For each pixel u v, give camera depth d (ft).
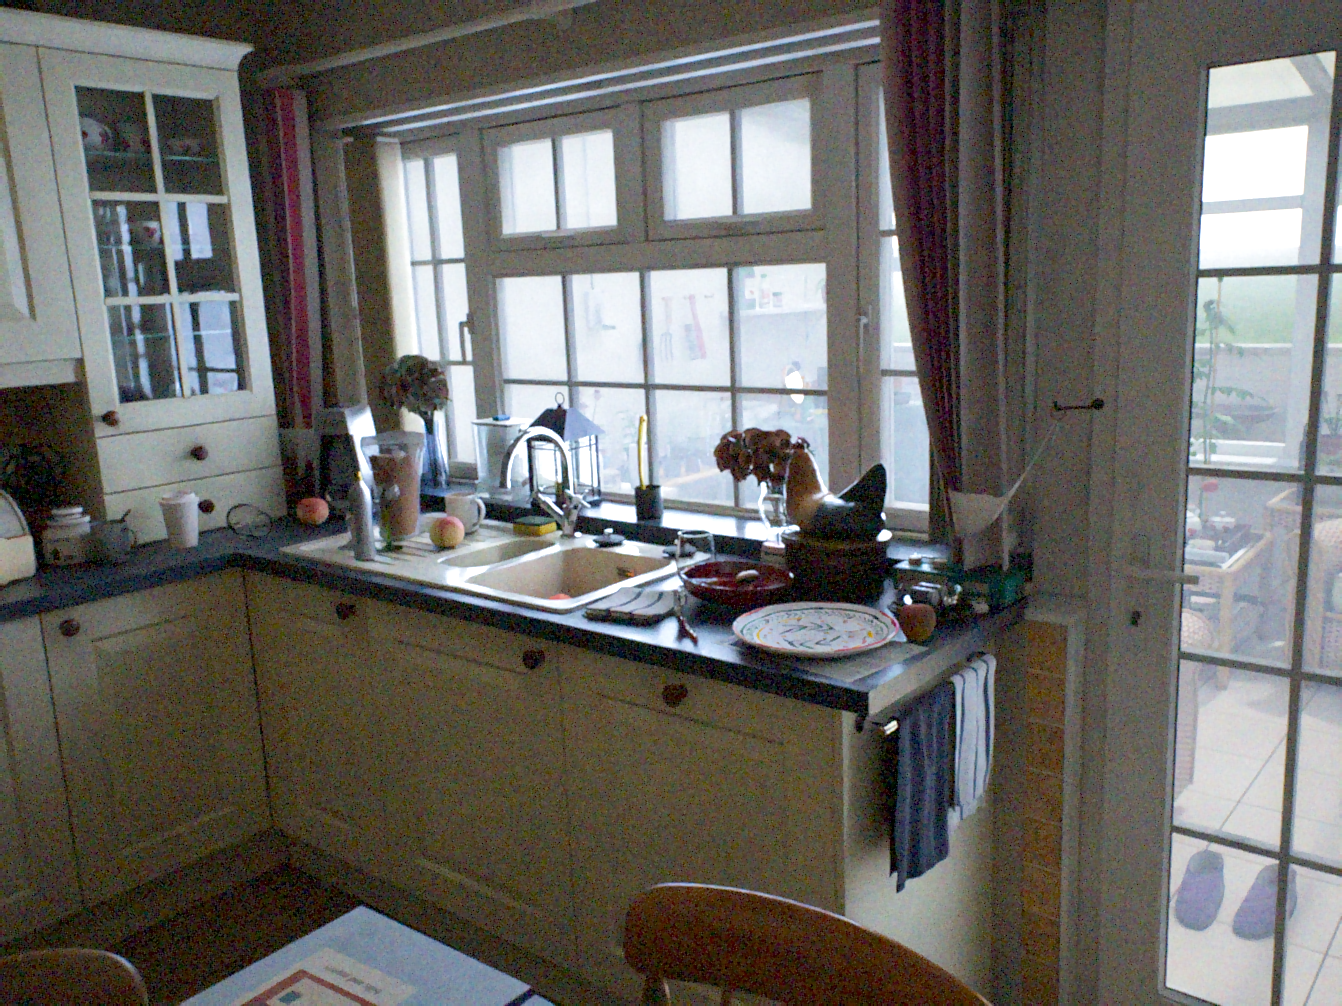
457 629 7.720
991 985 7.727
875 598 7.152
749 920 4.119
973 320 6.616
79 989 3.930
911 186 6.603
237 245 10.000
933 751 6.199
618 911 7.210
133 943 9.085
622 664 6.767
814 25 7.262
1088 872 7.319
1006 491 6.739
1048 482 7.200
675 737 6.598
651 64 8.129
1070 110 6.718
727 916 4.161
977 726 6.611
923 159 6.534
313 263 10.858
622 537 8.823
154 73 9.319
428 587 7.863
